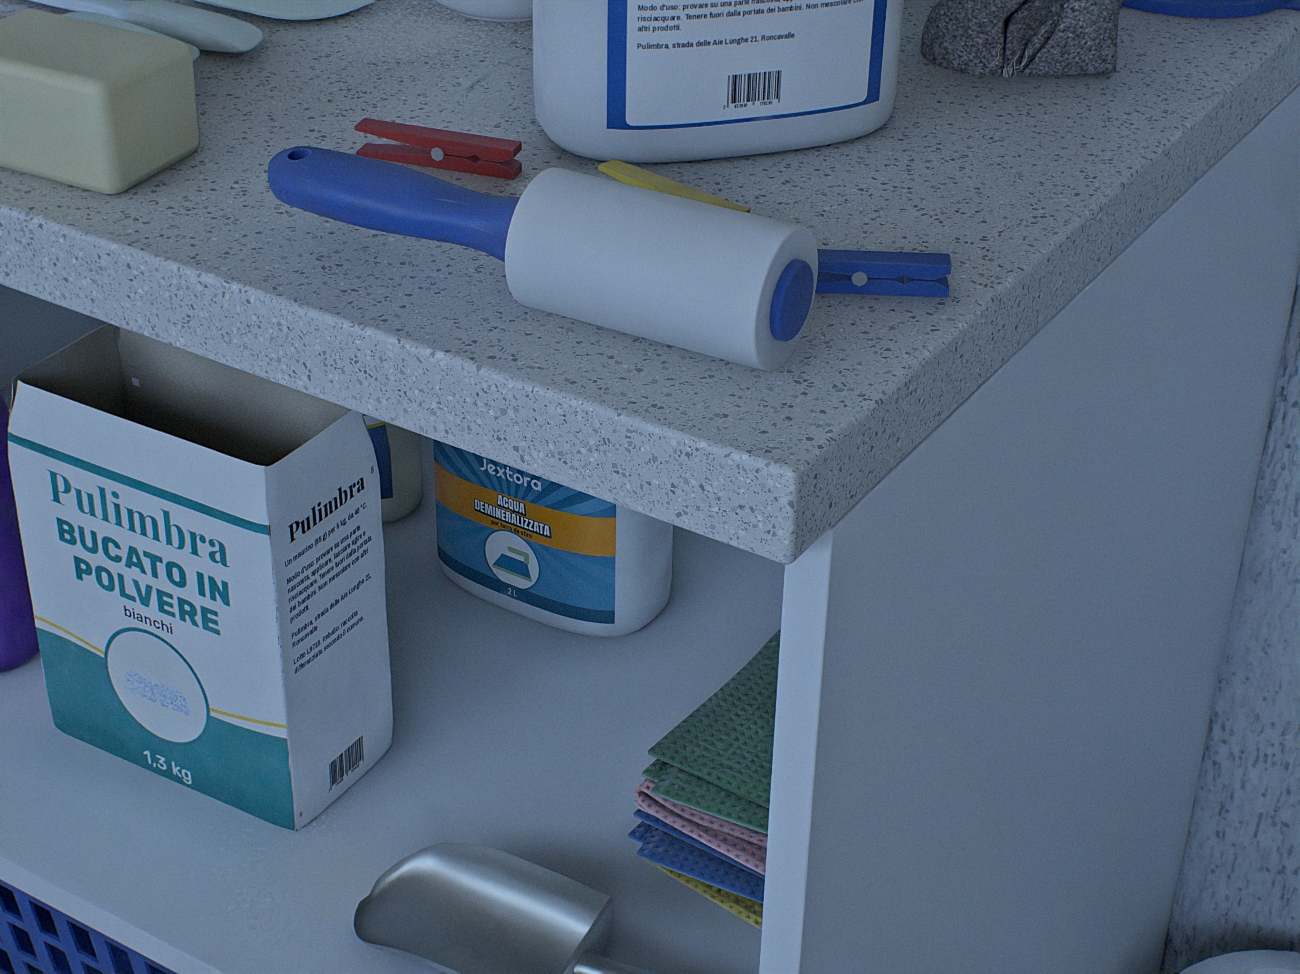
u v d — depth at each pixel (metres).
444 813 1.204
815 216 0.868
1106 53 0.996
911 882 0.943
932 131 0.947
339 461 1.120
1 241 0.869
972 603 0.898
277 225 0.850
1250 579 1.359
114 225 0.847
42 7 1.060
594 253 0.748
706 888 1.143
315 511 1.110
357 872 1.161
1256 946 1.487
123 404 1.235
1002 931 1.106
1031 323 0.854
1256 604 1.365
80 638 1.204
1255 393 1.234
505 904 1.121
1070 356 0.911
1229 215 1.066
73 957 1.406
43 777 1.224
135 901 1.139
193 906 1.136
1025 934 1.151
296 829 1.187
